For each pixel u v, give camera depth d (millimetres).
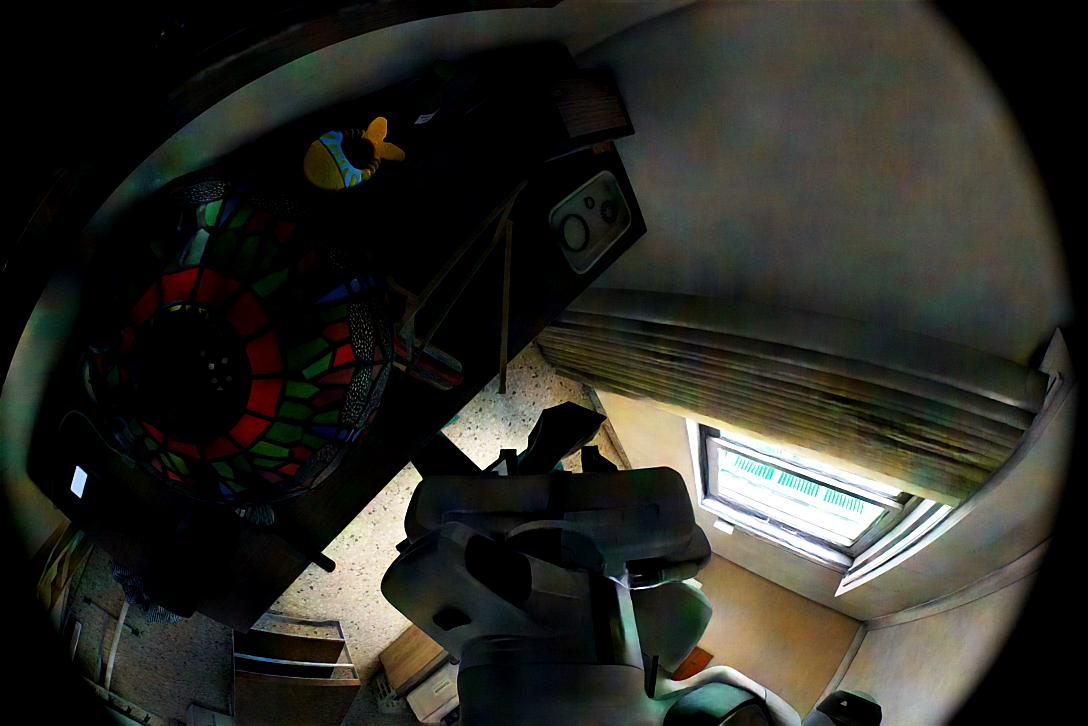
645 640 308
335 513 372
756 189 540
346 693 815
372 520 1268
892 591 635
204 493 126
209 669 636
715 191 620
